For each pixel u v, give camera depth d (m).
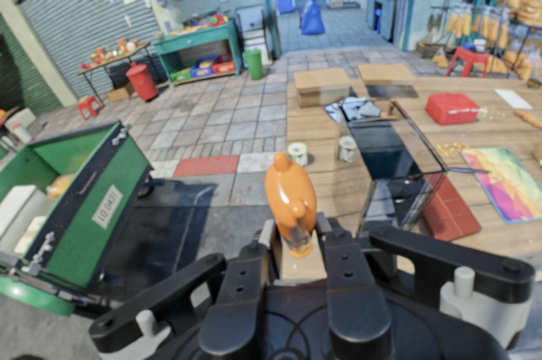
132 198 1.094
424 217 0.435
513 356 0.314
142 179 1.184
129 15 2.951
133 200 1.100
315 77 0.792
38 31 2.936
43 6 2.618
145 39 3.268
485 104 0.694
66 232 0.702
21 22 2.694
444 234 0.395
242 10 2.881
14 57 3.248
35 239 0.571
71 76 3.712
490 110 0.665
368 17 4.121
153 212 1.596
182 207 1.589
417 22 2.771
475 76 2.265
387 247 0.076
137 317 0.056
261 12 2.858
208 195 1.631
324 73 0.807
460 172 0.509
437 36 2.867
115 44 3.303
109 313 0.058
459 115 0.609
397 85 0.854
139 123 2.677
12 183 1.067
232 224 1.428
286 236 0.116
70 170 1.372
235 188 1.638
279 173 0.098
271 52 3.377
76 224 0.752
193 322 0.073
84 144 1.164
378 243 0.081
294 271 0.422
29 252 0.542
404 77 0.717
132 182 1.110
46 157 1.277
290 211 0.087
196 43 2.755
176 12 2.904
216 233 1.398
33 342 0.948
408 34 2.871
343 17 5.254
